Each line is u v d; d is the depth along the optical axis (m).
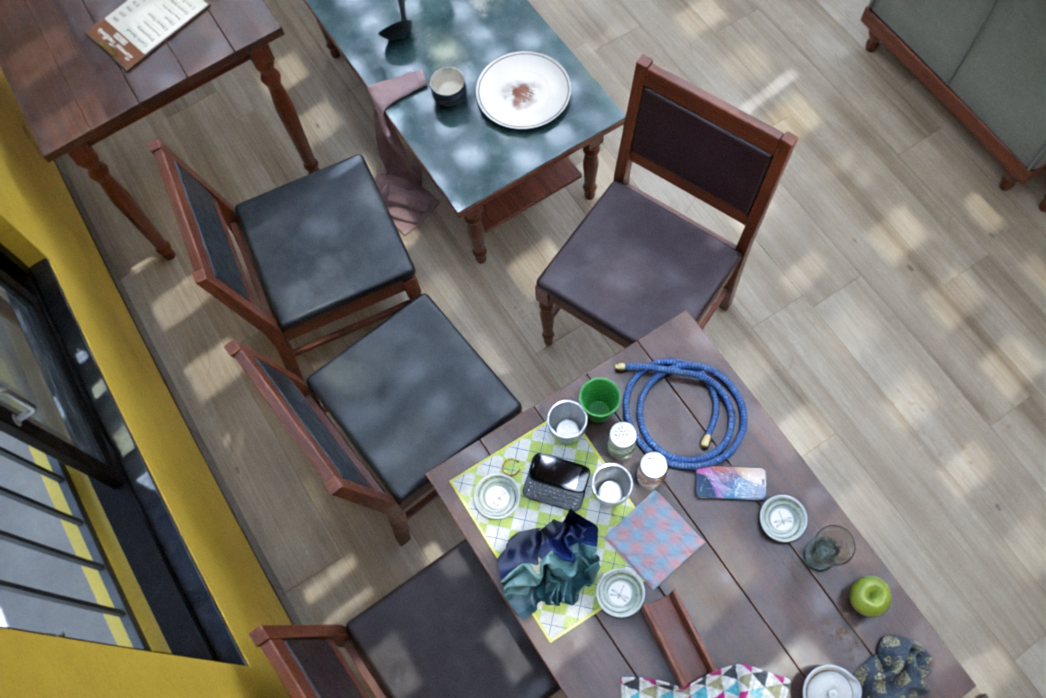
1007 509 2.640
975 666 2.486
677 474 1.946
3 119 2.669
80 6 2.481
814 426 2.754
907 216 2.999
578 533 1.890
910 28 2.955
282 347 2.616
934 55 2.925
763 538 1.890
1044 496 2.648
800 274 2.936
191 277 3.013
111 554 2.005
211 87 3.291
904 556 2.604
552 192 2.898
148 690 1.344
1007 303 2.875
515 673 2.096
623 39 3.298
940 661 1.787
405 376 2.454
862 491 2.677
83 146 2.414
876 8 3.042
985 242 2.955
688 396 2.007
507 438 1.988
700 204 3.041
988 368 2.799
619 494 1.926
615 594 1.850
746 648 1.813
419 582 2.178
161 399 2.603
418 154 2.598
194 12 2.443
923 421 2.746
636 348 2.052
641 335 2.386
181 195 2.269
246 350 2.123
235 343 2.092
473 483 1.953
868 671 1.761
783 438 1.965
